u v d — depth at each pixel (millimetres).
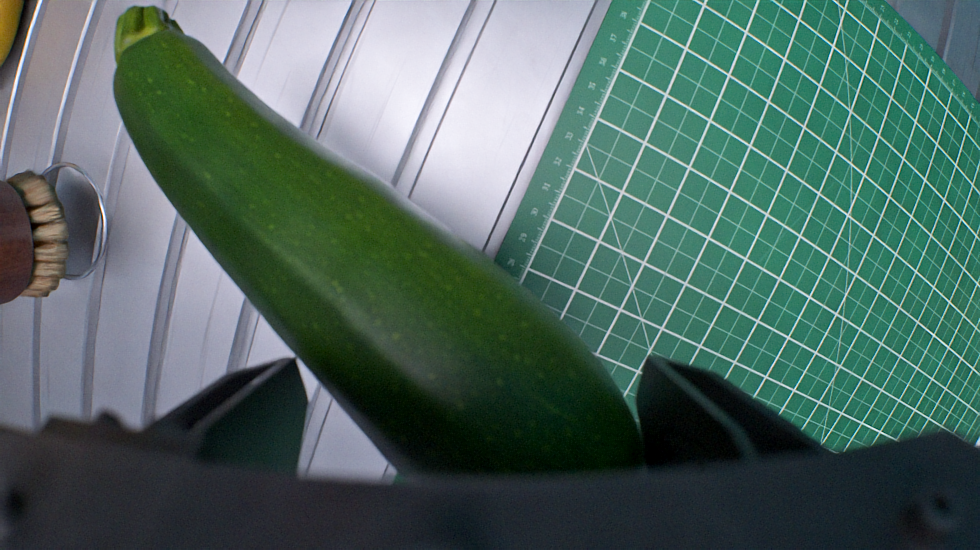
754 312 221
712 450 67
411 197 210
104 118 197
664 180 204
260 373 94
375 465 247
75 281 220
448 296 88
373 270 88
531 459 80
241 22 189
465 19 191
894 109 191
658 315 221
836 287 217
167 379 235
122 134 202
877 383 234
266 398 85
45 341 230
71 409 243
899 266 214
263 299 95
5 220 145
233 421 72
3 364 236
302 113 200
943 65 182
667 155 201
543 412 81
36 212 165
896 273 215
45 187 172
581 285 217
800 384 232
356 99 199
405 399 84
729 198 206
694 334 224
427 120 213
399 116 201
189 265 218
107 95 194
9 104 191
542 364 86
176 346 230
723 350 226
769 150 200
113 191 213
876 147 197
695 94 194
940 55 186
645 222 210
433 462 84
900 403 238
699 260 214
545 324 92
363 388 88
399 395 84
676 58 190
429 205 211
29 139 198
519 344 86
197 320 226
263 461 81
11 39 173
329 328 88
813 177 202
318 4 187
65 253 180
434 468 85
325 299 88
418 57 194
